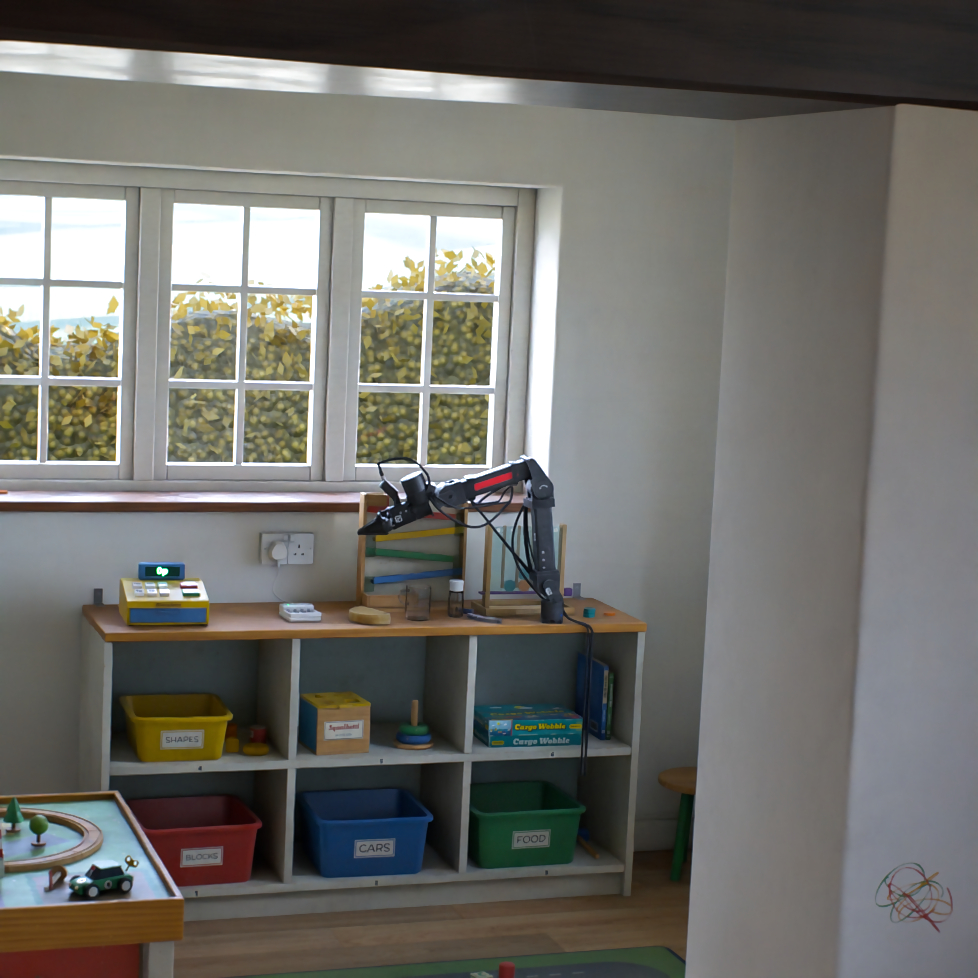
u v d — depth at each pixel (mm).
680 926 5525
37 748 5584
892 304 2861
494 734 5624
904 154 2838
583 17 2656
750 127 3234
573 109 5846
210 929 5332
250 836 5407
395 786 5900
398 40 2580
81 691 5558
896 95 2811
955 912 3021
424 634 5458
